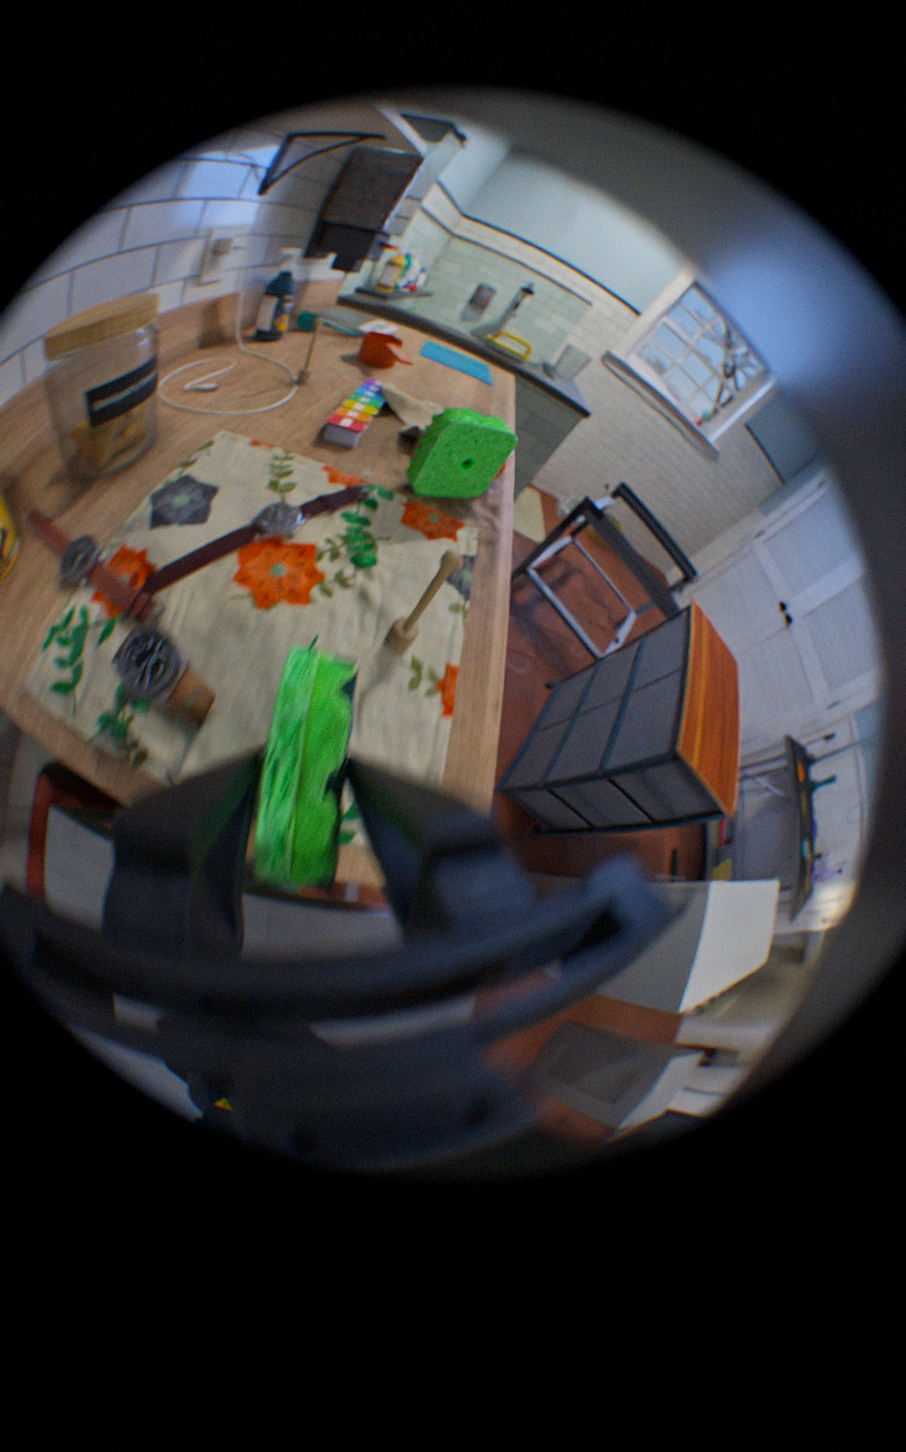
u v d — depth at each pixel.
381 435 0.397
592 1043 0.560
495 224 0.890
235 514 0.253
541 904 0.059
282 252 0.262
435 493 0.372
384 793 0.086
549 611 1.816
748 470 1.804
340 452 0.348
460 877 0.061
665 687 0.799
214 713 0.185
